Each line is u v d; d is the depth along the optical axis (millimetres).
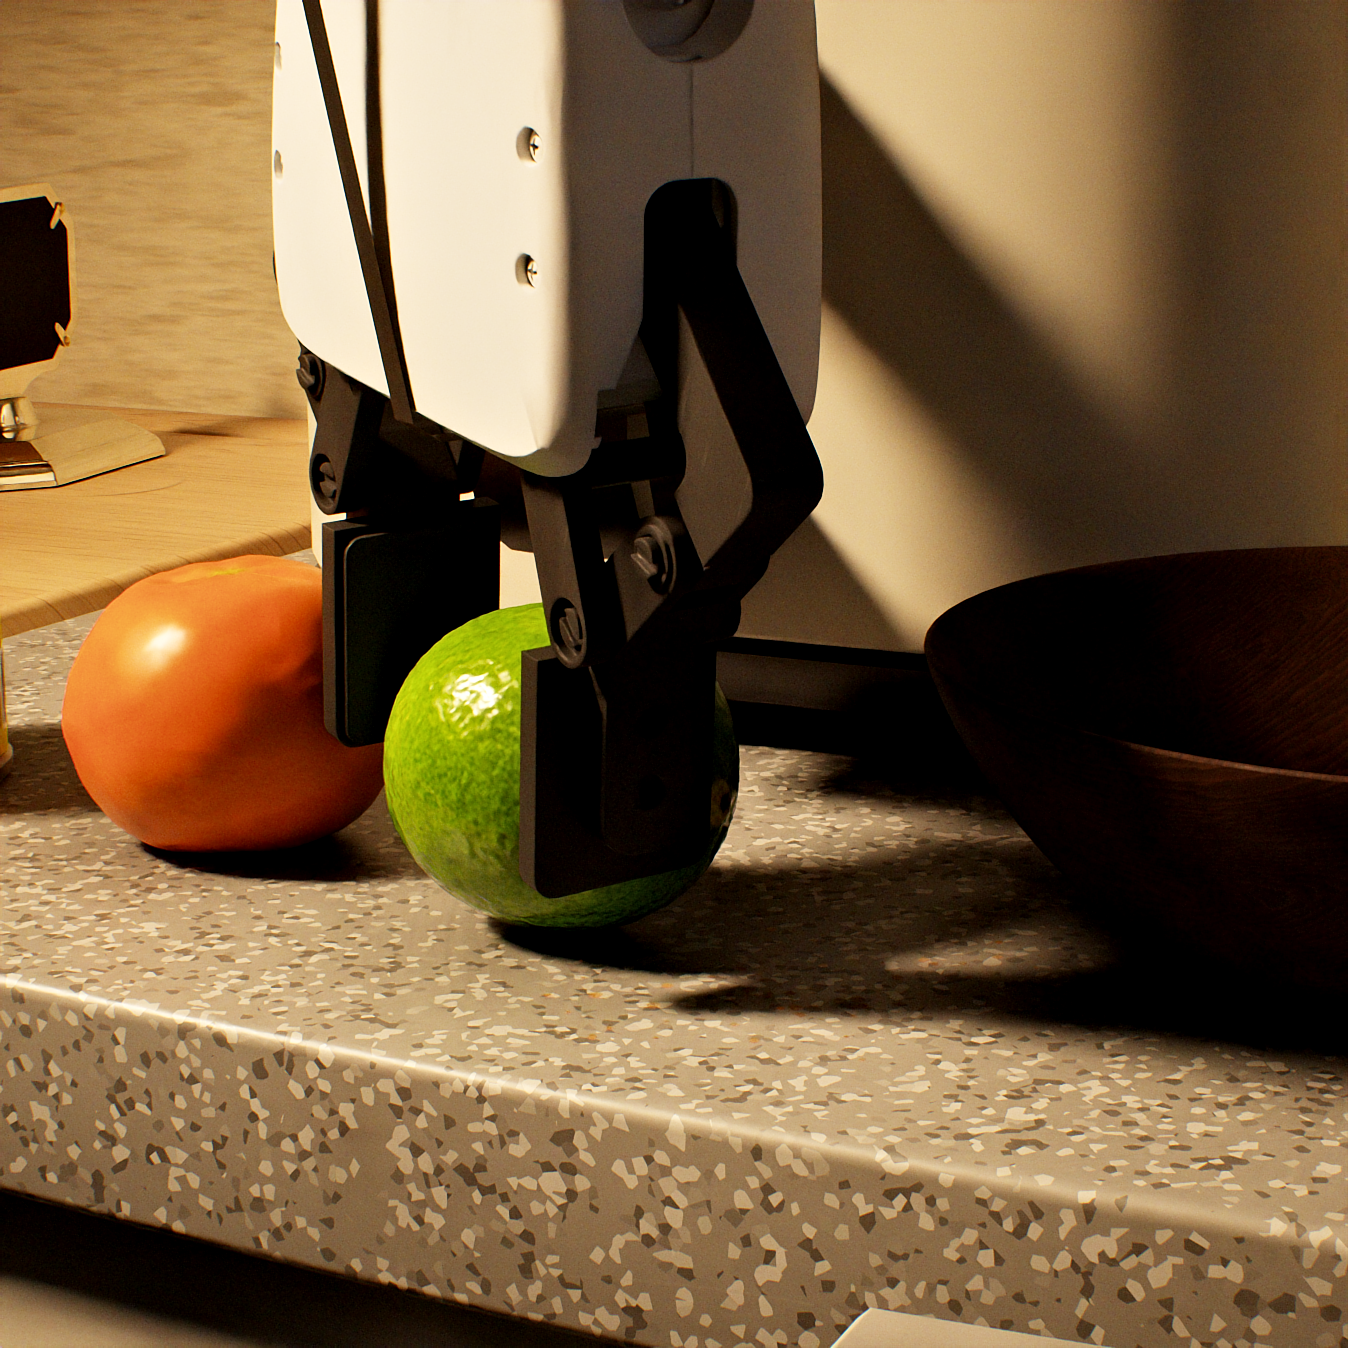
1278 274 579
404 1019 465
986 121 569
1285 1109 423
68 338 1093
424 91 431
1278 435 586
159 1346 503
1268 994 451
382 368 466
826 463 597
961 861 545
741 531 416
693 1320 432
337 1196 459
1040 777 446
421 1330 474
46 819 577
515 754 476
